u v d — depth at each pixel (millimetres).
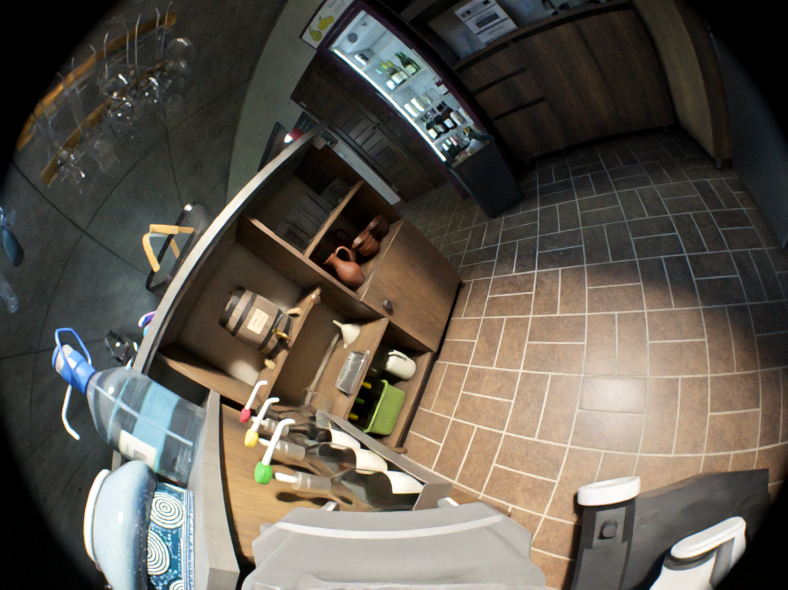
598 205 973
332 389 969
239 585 108
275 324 745
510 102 1146
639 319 616
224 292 831
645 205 735
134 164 959
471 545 50
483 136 1338
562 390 735
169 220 2377
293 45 1270
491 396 937
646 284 637
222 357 807
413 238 1125
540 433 705
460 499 584
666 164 651
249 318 724
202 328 757
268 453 259
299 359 1047
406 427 1110
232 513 173
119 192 958
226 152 2739
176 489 179
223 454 300
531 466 653
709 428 230
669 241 589
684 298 478
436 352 1281
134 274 2020
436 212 2264
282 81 1708
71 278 655
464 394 1034
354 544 55
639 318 618
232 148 2827
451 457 888
